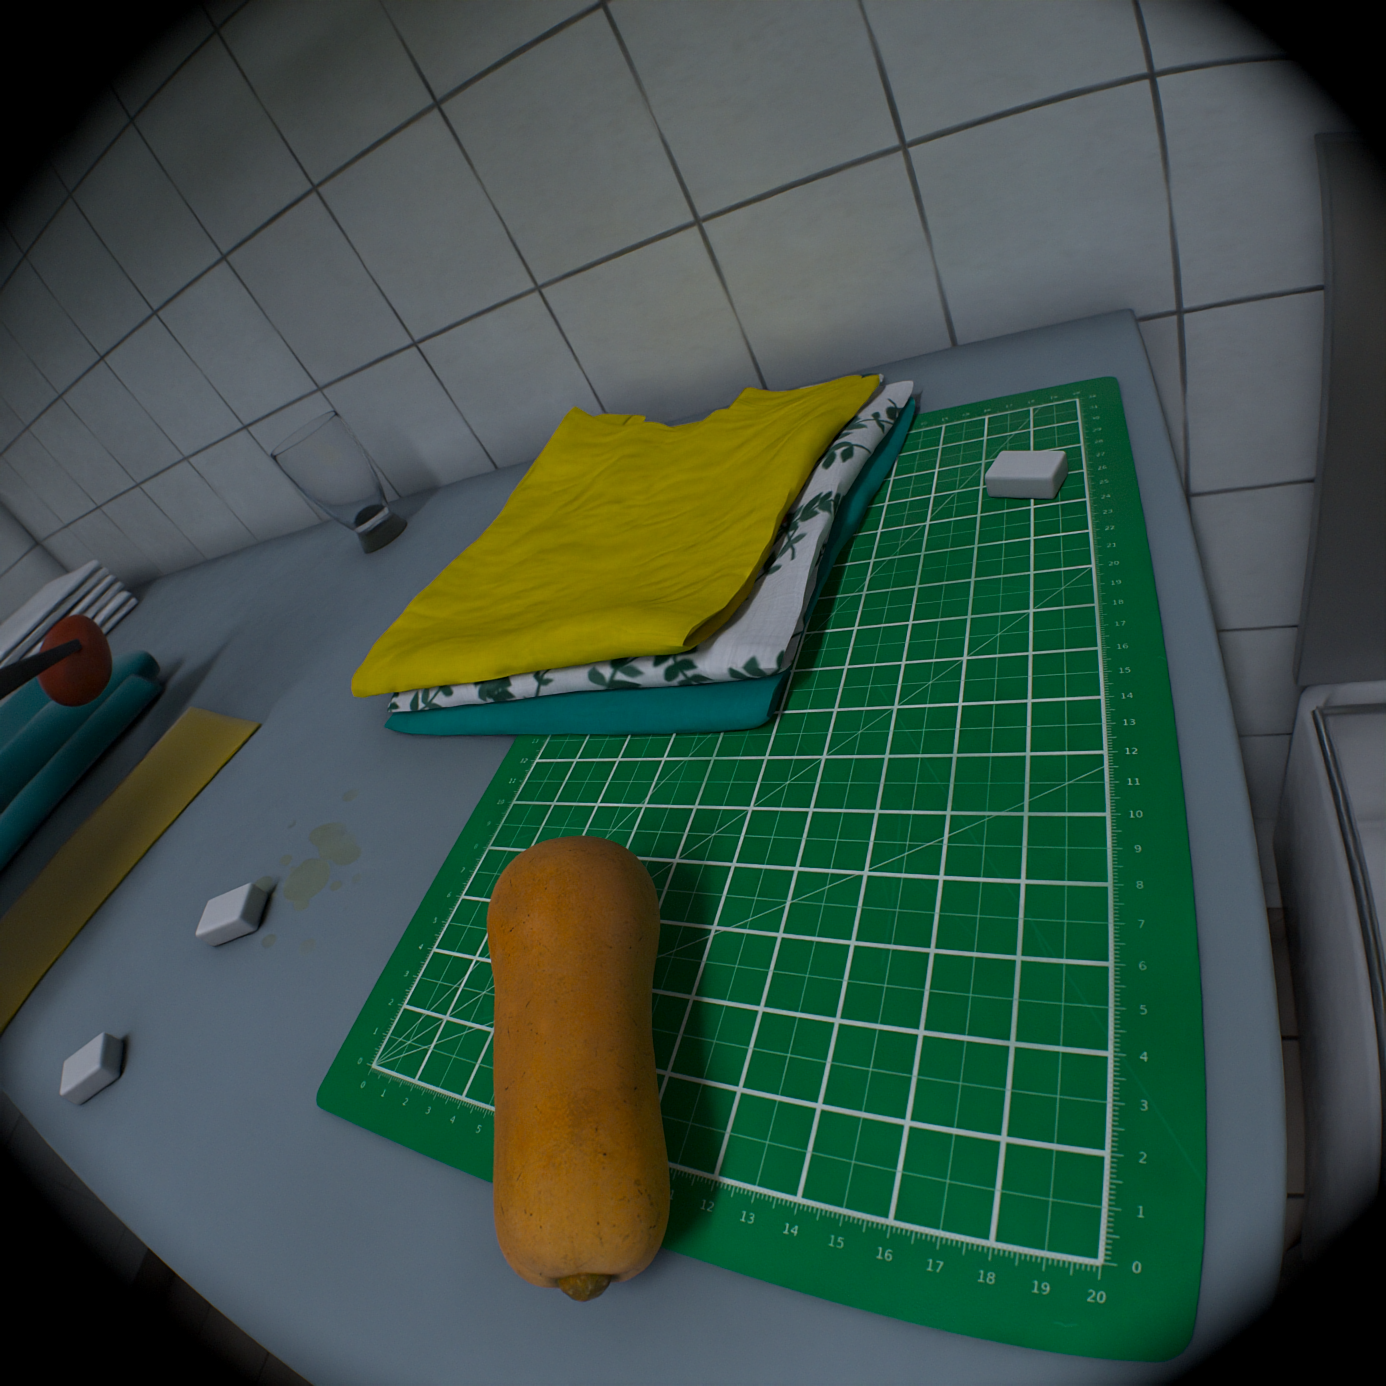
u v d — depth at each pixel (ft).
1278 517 1.744
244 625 2.399
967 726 0.908
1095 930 0.676
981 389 1.508
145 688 2.223
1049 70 1.244
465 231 1.836
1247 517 1.773
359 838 1.271
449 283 1.963
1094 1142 0.554
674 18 1.358
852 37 1.304
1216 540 1.848
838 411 1.412
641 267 1.787
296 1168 0.835
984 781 0.843
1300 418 1.554
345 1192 0.789
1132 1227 0.499
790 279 1.706
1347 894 1.602
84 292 2.331
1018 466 1.168
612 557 1.515
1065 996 0.646
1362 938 1.512
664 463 1.693
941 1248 0.544
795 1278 0.568
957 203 1.478
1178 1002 0.600
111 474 3.103
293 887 1.244
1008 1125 0.590
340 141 1.727
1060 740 0.839
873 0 1.244
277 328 2.238
